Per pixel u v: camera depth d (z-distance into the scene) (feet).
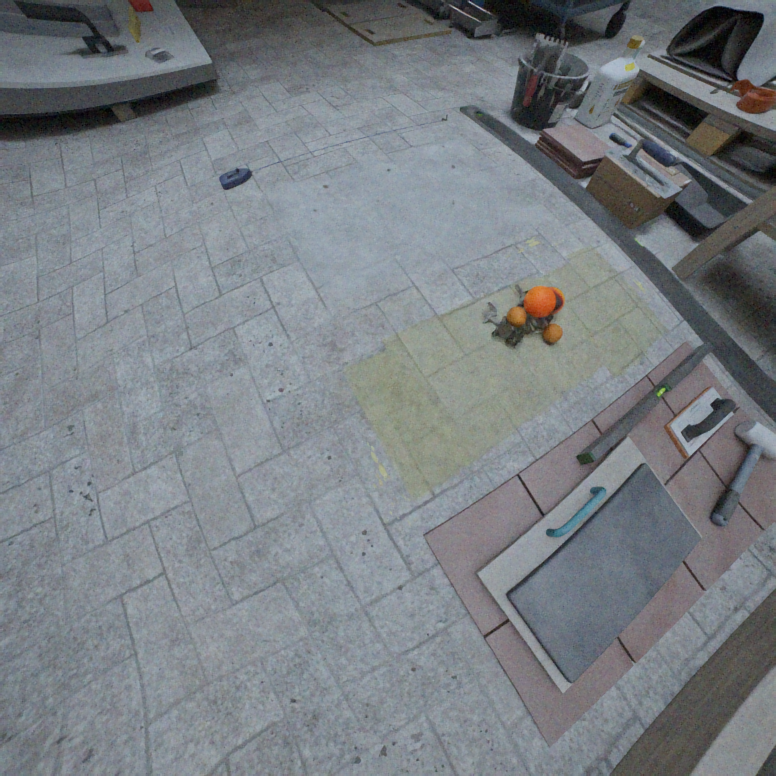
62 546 1.855
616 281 2.903
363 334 2.566
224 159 3.485
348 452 2.220
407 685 1.668
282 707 1.588
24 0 4.069
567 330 2.651
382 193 3.219
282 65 4.653
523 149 3.614
